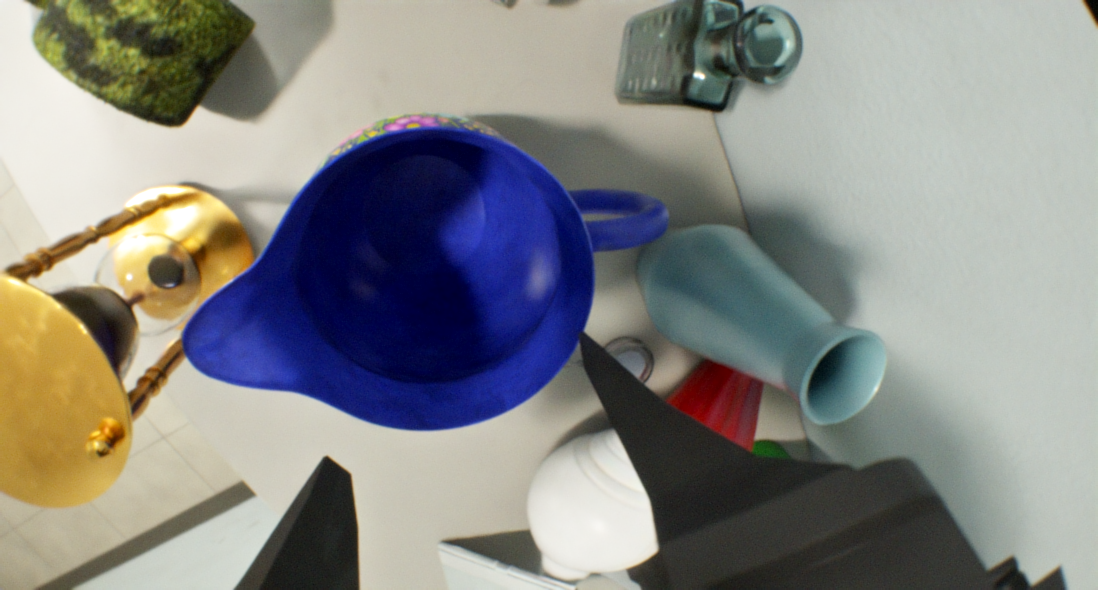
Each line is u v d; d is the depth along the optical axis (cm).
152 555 106.4
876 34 15.4
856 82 17.5
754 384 30.4
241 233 24.2
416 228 26.6
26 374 11.5
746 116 25.6
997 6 10.6
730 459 7.6
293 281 17.6
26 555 112.2
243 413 28.5
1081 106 9.6
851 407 19.0
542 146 26.8
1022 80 11.2
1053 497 16.2
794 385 18.3
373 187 25.4
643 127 27.5
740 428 29.6
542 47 25.0
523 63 25.1
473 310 25.8
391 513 33.0
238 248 24.4
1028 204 13.1
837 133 20.0
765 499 5.4
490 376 19.5
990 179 14.1
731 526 5.4
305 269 20.7
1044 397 15.4
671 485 7.7
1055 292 13.3
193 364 14.4
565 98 26.1
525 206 24.4
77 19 14.2
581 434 33.8
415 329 24.9
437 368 22.0
